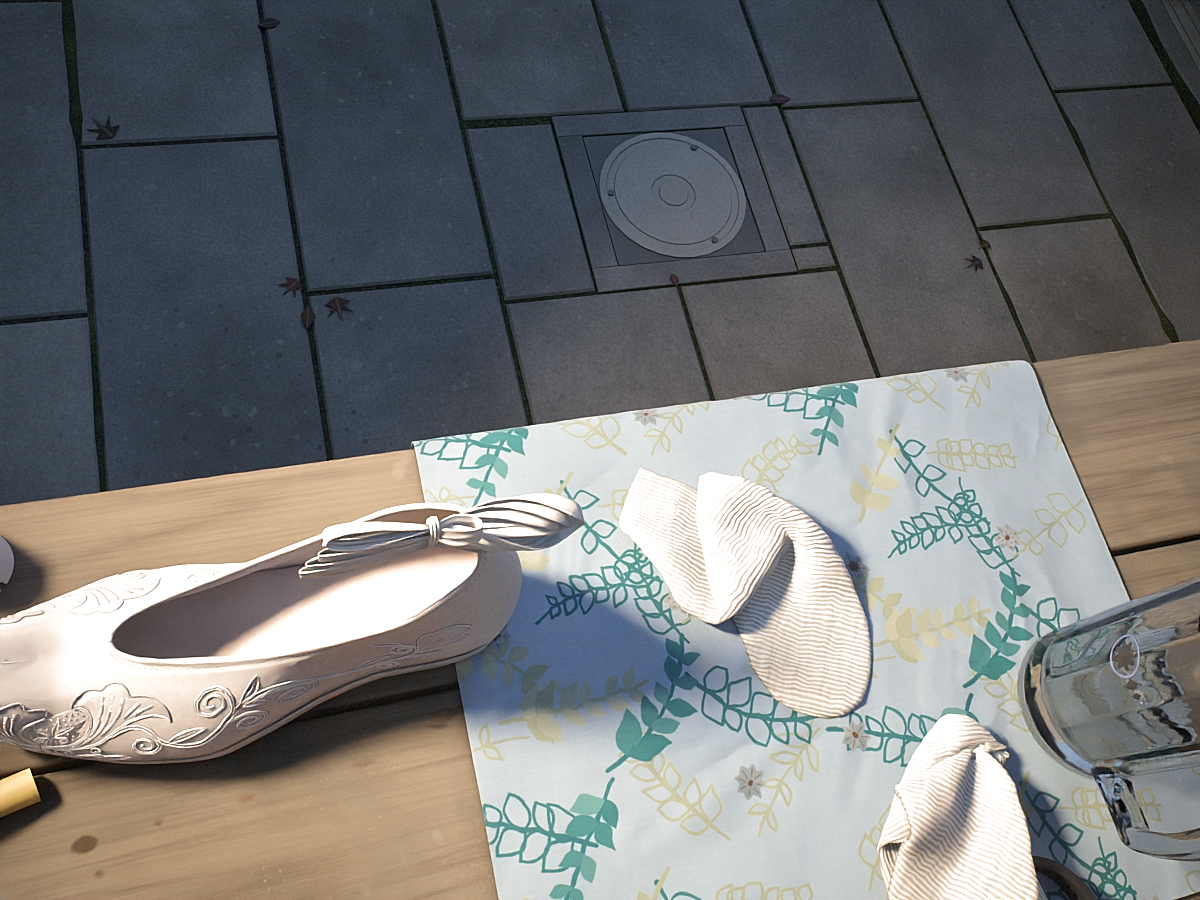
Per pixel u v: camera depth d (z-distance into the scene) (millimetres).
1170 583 613
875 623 563
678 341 1625
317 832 472
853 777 527
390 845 475
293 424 1447
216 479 527
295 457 1429
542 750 502
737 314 1669
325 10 1751
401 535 383
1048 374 657
